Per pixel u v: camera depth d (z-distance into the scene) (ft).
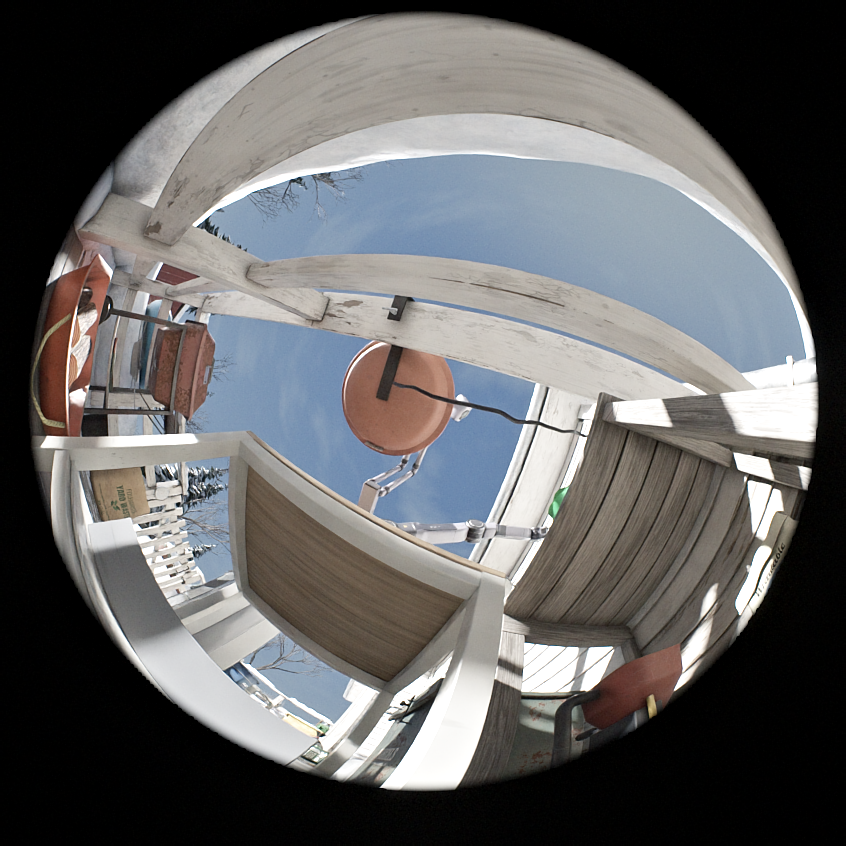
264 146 0.267
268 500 1.429
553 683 1.210
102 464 0.391
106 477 1.517
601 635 1.022
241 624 1.940
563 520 1.415
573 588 1.322
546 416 6.022
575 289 0.823
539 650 2.122
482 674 0.391
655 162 0.318
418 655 1.012
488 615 0.685
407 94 0.166
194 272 1.166
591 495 1.364
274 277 1.438
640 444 1.262
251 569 1.568
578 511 1.386
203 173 0.284
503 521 6.166
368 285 1.308
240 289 1.629
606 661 0.880
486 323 2.034
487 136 0.707
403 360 2.426
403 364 2.415
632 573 1.155
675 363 0.743
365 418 2.519
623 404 1.089
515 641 1.135
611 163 0.610
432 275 1.012
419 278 1.050
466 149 0.976
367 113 0.216
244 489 1.487
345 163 1.188
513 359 1.958
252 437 1.478
